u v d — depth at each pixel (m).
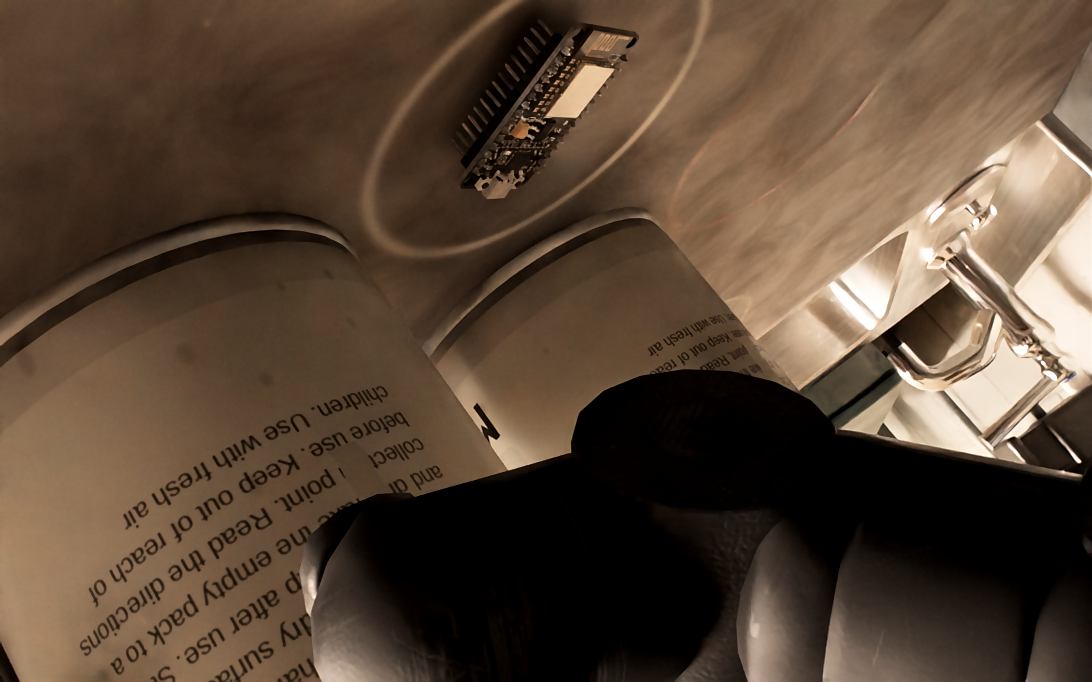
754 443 0.059
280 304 0.211
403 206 0.260
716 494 0.056
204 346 0.199
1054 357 0.855
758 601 0.055
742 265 0.504
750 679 0.058
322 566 0.060
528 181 0.291
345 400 0.203
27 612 0.194
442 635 0.052
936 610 0.051
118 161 0.186
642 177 0.338
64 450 0.192
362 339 0.218
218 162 0.203
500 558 0.054
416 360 0.229
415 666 0.052
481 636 0.052
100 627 0.184
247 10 0.175
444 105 0.234
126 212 0.198
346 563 0.056
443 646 0.052
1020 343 0.862
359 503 0.062
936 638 0.051
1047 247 0.815
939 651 0.051
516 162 0.249
